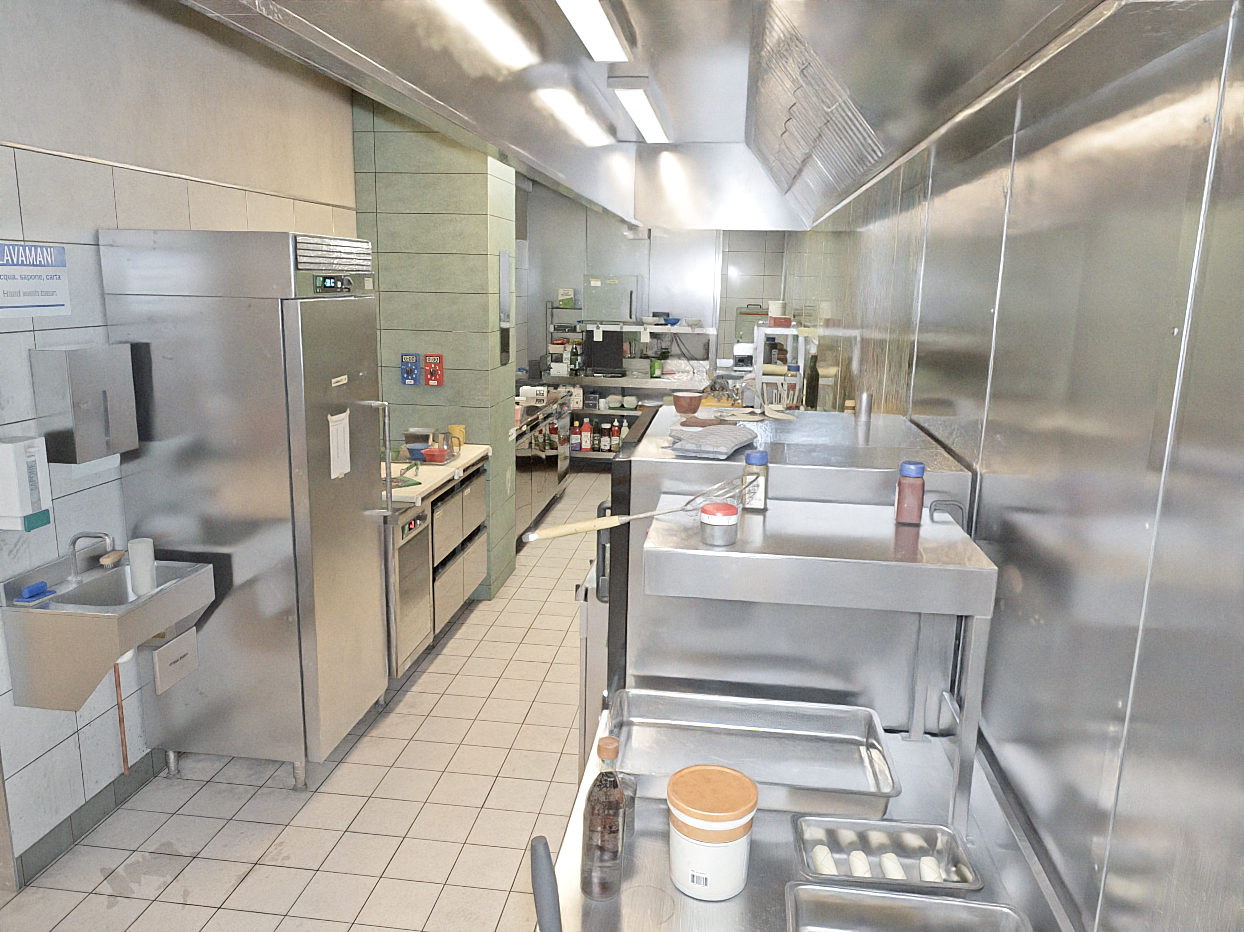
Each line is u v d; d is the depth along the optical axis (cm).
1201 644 90.1
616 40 255.2
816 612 183.0
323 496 298.7
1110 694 110.4
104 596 278.5
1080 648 120.2
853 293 371.0
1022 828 139.2
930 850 142.6
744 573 143.4
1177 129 100.2
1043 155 144.5
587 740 283.7
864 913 126.4
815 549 145.6
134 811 300.7
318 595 298.5
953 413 194.8
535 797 314.0
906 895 125.9
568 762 337.1
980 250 179.4
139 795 309.9
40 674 253.1
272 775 324.1
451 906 258.9
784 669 186.3
